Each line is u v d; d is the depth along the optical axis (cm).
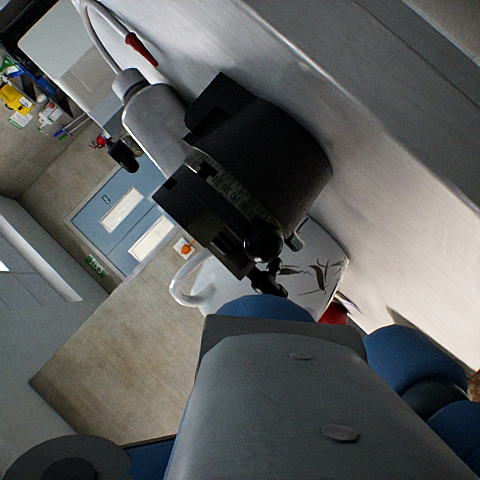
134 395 271.0
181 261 277.3
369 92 18.7
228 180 24.9
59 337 364.0
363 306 64.2
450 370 10.6
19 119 485.3
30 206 604.6
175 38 30.0
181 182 26.0
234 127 26.1
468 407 9.1
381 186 23.6
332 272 43.0
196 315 274.0
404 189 21.7
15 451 214.4
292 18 19.2
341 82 18.8
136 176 603.9
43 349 325.5
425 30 23.9
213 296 42.3
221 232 28.3
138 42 35.7
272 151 25.0
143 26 33.5
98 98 286.4
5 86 423.9
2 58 400.7
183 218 25.0
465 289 26.1
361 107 18.8
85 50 256.3
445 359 10.7
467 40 89.0
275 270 32.6
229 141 25.5
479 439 8.3
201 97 28.3
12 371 270.4
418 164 18.7
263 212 25.3
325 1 19.2
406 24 23.9
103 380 272.4
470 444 8.3
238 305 8.3
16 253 489.2
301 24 19.1
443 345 43.4
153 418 269.3
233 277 41.8
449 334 37.9
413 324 46.6
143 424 269.2
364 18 19.0
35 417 250.5
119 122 417.6
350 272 50.6
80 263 595.1
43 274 494.3
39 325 352.9
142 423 269.3
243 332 5.6
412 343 11.3
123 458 7.2
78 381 272.9
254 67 23.8
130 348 273.6
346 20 19.1
